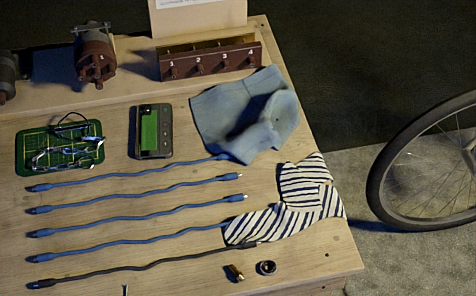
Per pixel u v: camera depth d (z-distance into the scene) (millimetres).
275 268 1194
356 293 2056
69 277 1176
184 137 1408
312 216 1274
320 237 1245
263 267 1195
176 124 1433
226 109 1457
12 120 1439
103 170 1349
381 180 1905
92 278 1186
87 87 1480
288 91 1457
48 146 1387
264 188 1320
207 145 1388
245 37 1538
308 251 1225
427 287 2071
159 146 1376
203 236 1246
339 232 1253
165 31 1580
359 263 1209
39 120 1439
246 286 1177
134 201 1298
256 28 1617
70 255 1217
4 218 1270
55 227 1257
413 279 2089
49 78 1498
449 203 2283
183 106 1469
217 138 1393
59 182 1328
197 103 1471
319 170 1345
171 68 1463
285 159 1370
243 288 1174
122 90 1474
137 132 1402
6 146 1390
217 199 1302
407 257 2142
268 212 1278
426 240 2184
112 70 1408
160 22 1556
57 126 1424
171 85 1485
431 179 2352
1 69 1432
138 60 1539
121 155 1375
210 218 1272
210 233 1250
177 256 1217
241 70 1519
